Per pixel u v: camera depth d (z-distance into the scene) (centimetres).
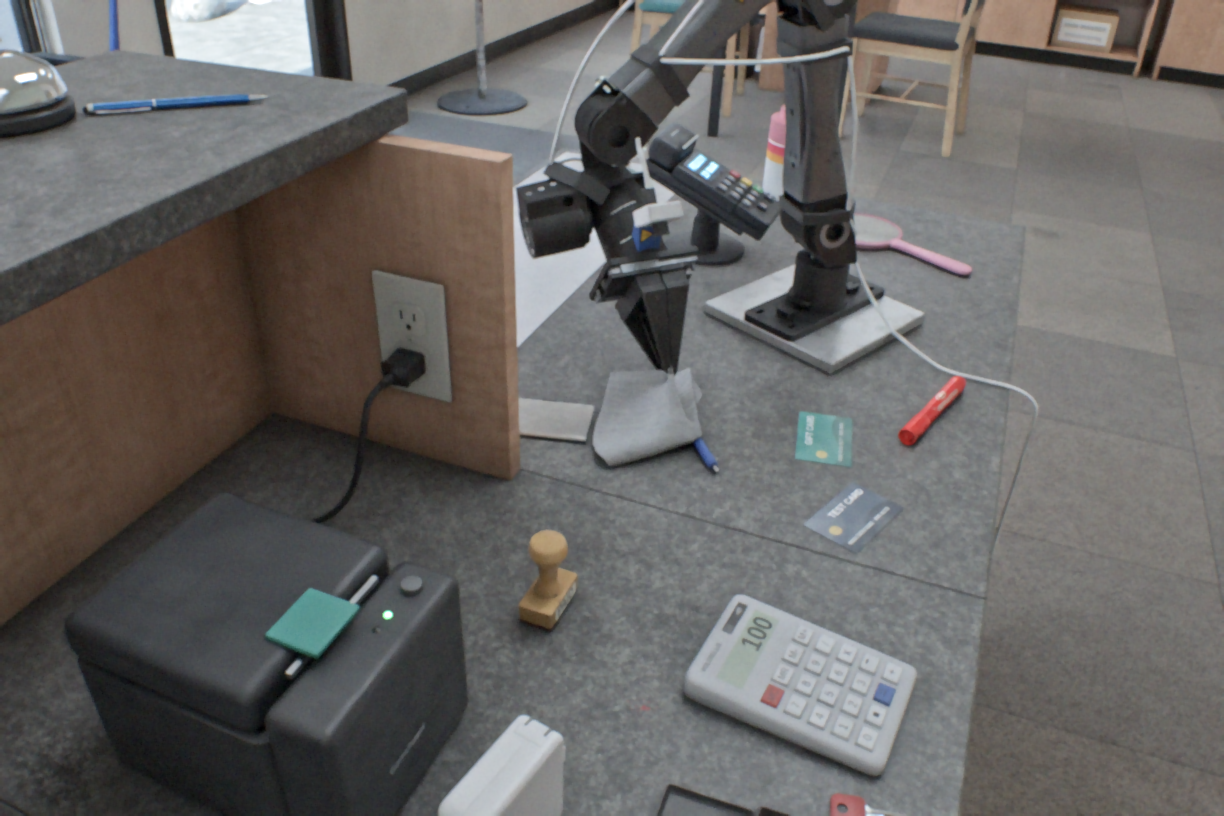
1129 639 173.5
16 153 61.7
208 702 50.7
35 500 71.1
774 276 122.7
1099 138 442.4
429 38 460.0
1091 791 145.9
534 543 70.3
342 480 86.8
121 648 52.2
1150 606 181.0
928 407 97.4
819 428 96.4
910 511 85.8
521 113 438.7
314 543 59.6
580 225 96.2
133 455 79.5
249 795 54.6
